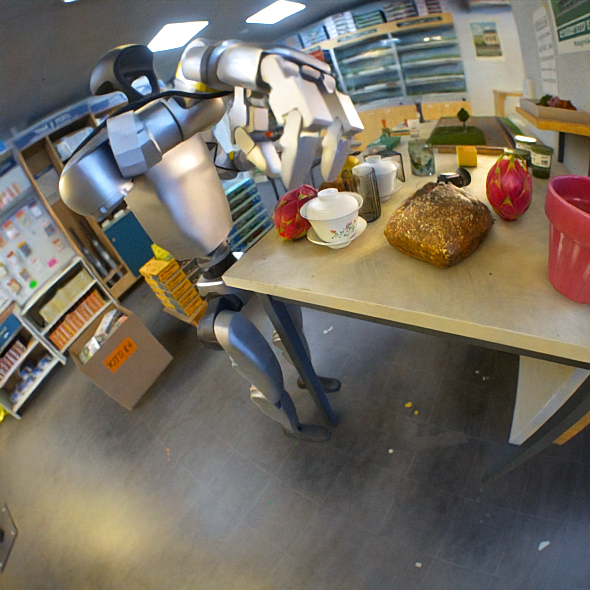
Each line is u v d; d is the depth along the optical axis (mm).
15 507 939
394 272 367
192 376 1475
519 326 226
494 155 586
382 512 679
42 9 493
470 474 648
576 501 359
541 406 484
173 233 480
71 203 205
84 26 911
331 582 540
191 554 709
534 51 404
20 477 1157
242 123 202
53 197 2078
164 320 2050
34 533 785
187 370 1527
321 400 838
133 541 772
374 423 944
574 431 462
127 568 662
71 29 851
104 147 200
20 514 893
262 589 565
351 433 948
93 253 2591
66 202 205
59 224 2020
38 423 1589
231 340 573
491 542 442
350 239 415
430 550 517
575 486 397
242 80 150
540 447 338
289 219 475
